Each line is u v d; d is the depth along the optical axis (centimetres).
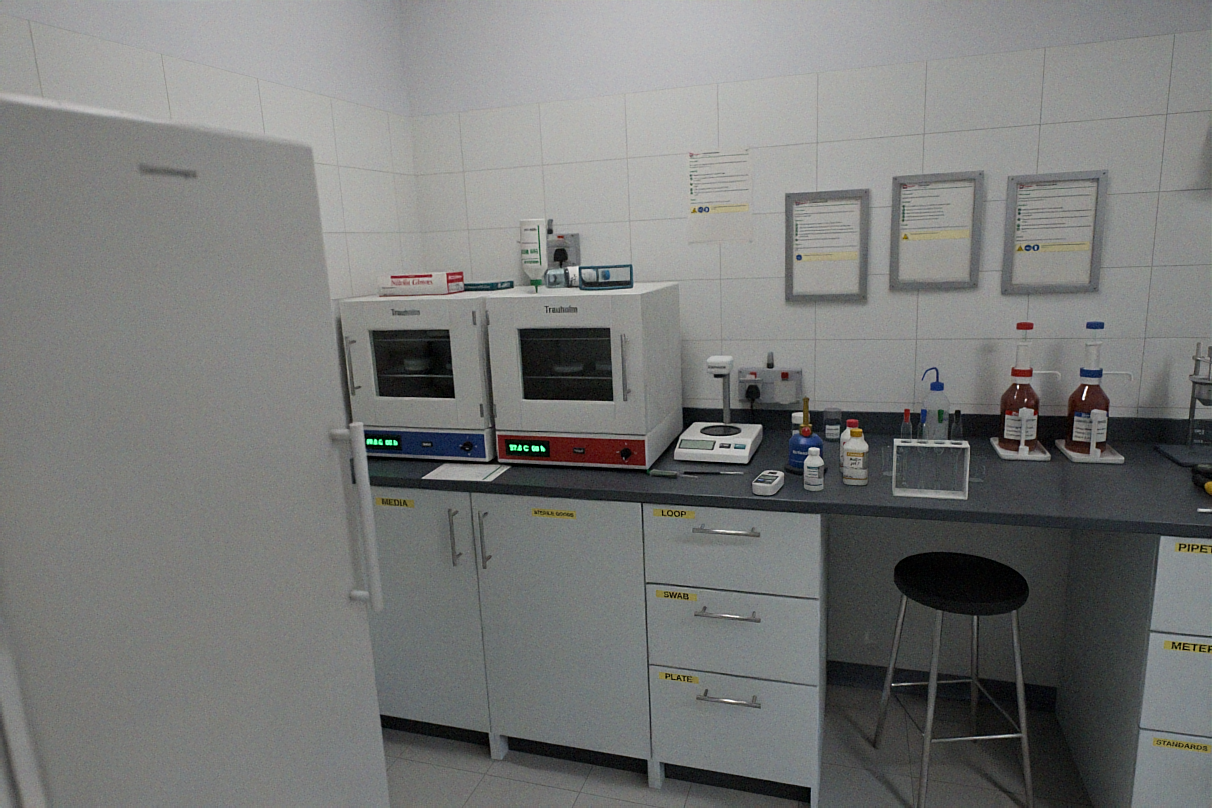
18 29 144.9
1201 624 164.8
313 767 128.9
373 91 251.1
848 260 235.3
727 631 199.4
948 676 253.2
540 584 214.0
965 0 212.7
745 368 249.9
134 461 95.7
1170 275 211.0
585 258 261.6
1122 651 184.7
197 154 103.9
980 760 223.8
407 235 271.0
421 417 230.2
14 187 81.5
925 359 234.9
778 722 200.4
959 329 230.2
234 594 111.7
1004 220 220.6
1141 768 174.8
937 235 226.3
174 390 101.1
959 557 215.0
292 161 121.2
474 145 265.4
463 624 225.0
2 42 142.2
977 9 212.2
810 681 195.2
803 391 248.3
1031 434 213.7
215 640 108.5
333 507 132.5
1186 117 202.6
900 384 238.7
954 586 197.8
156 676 99.4
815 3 224.2
